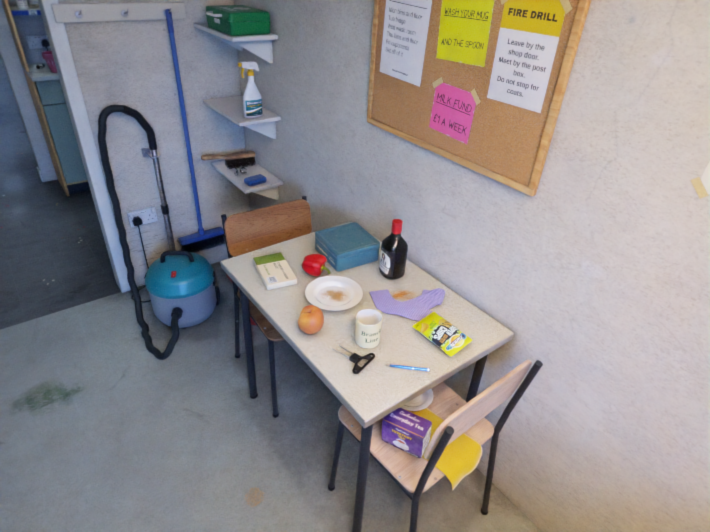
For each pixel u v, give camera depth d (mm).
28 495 1790
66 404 2138
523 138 1328
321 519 1773
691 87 994
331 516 1785
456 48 1414
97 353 2404
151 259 2839
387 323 1575
